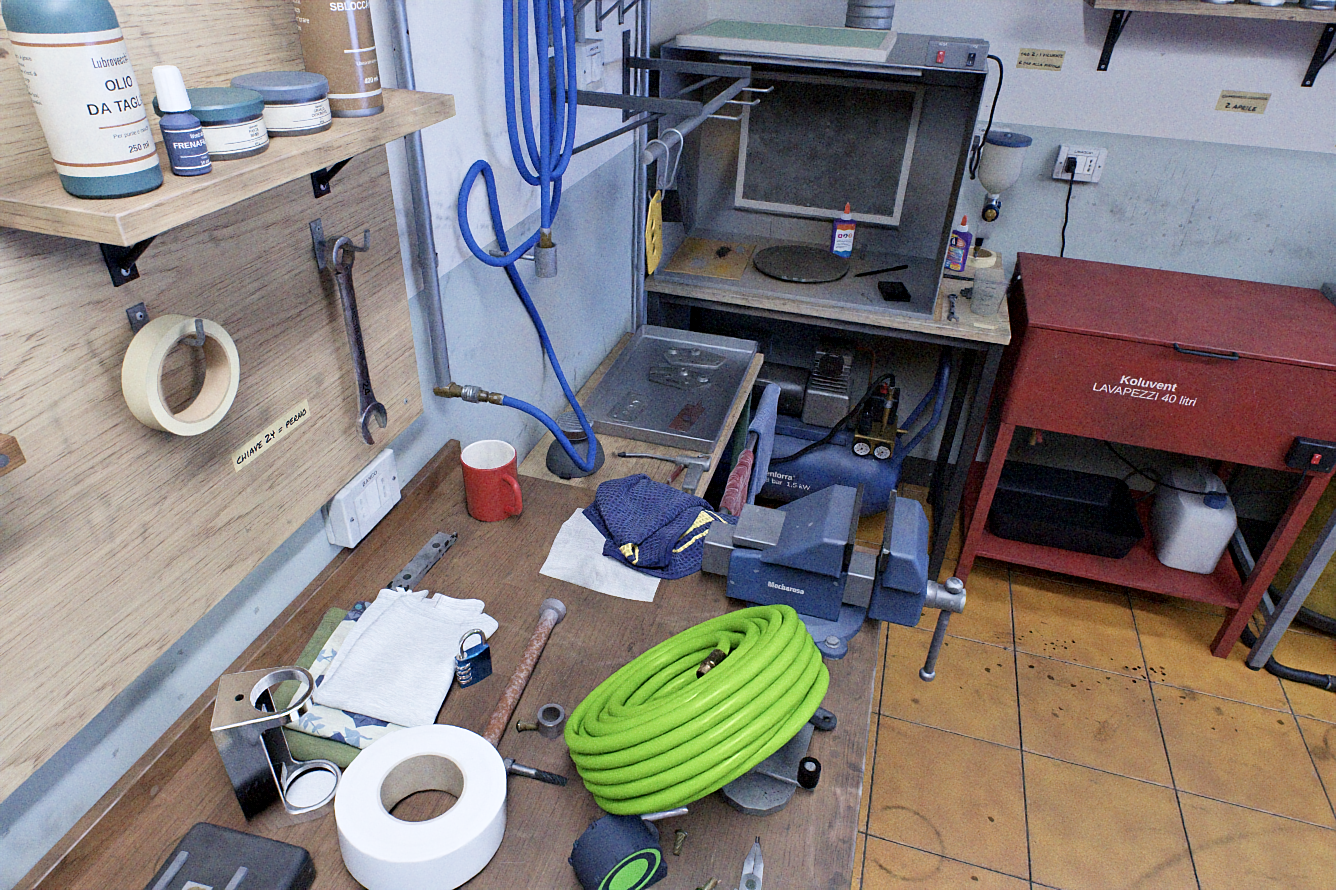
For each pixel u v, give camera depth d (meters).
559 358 1.734
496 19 1.231
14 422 0.617
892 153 2.191
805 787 0.843
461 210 1.207
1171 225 2.259
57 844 0.752
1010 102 2.220
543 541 1.190
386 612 1.023
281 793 0.793
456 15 1.128
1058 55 2.133
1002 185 2.330
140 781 0.814
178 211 0.577
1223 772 1.964
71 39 0.504
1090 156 2.200
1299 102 2.039
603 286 1.914
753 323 2.770
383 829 0.747
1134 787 1.922
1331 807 1.899
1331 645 2.323
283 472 0.918
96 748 0.781
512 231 1.413
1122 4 1.864
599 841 0.738
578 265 1.738
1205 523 2.190
